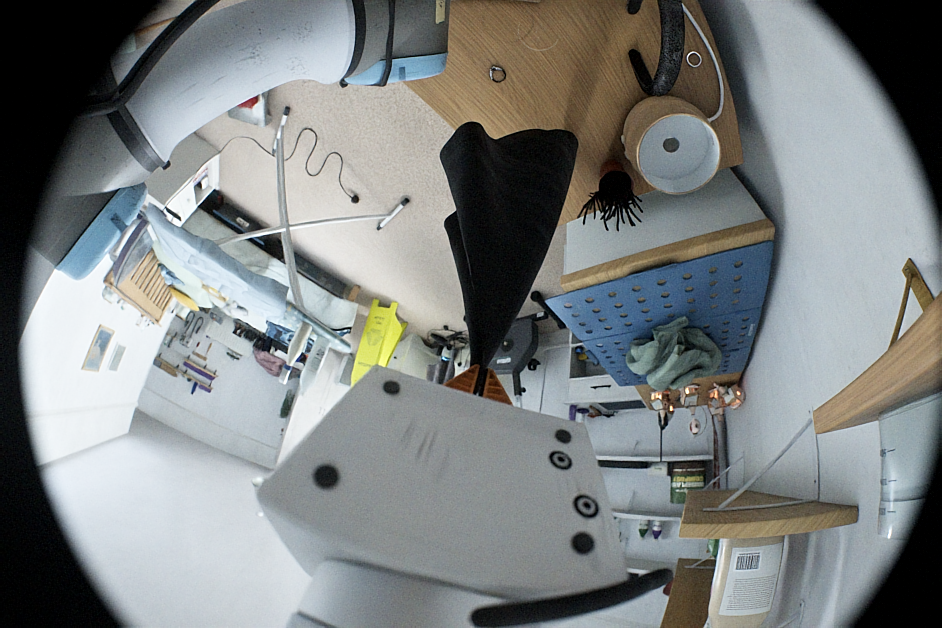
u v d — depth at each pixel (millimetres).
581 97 250
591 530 53
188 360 2615
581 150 322
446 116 310
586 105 258
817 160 99
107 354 758
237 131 868
